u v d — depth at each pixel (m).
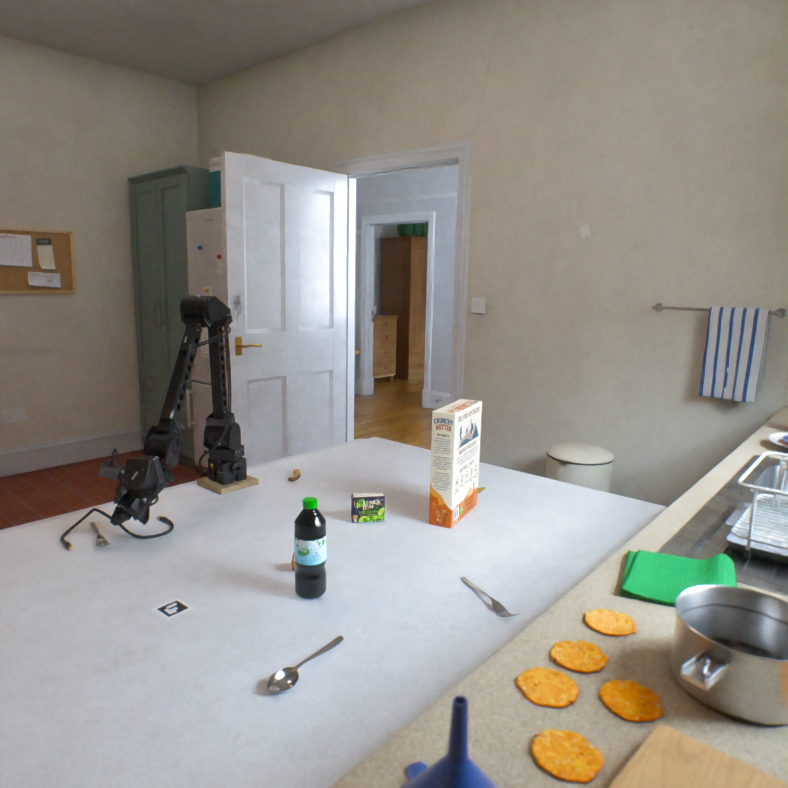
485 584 1.267
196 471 4.305
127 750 0.787
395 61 3.436
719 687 0.625
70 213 4.183
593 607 0.844
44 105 3.960
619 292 2.754
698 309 2.478
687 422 2.623
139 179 4.319
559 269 2.934
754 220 2.360
